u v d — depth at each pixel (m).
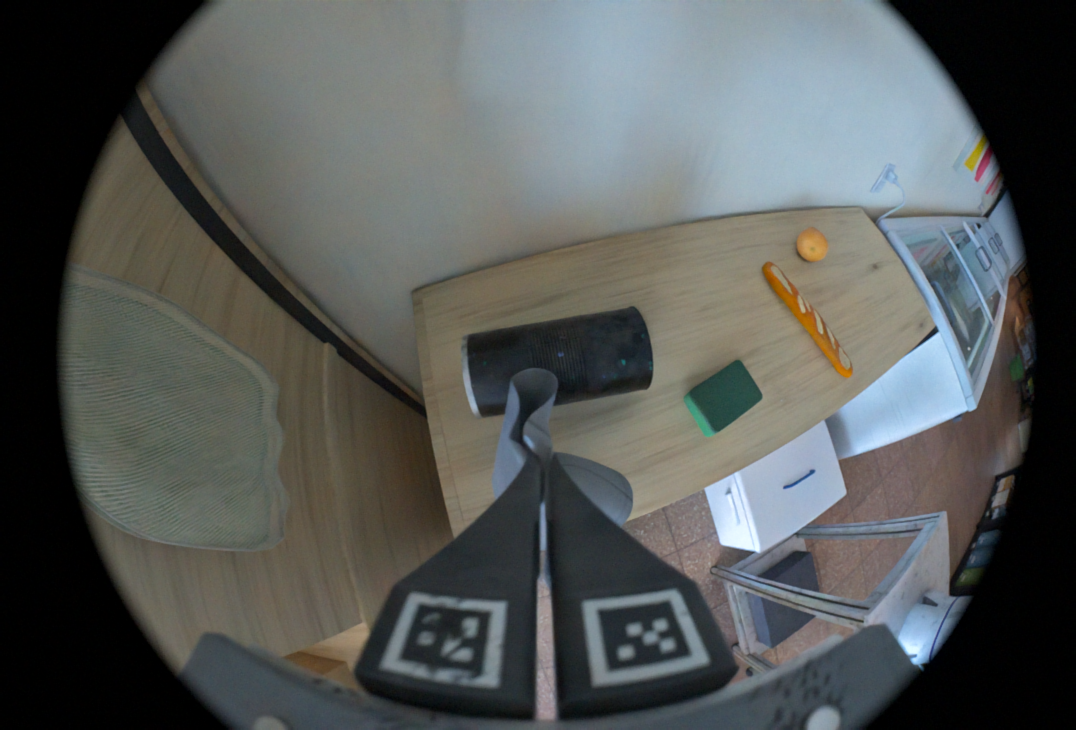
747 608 0.809
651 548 1.073
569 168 0.400
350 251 0.402
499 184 0.394
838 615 0.343
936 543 0.264
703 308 0.471
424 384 0.440
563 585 0.053
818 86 0.284
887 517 0.943
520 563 0.060
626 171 0.425
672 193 0.485
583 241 0.543
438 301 0.495
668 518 1.116
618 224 0.526
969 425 0.994
